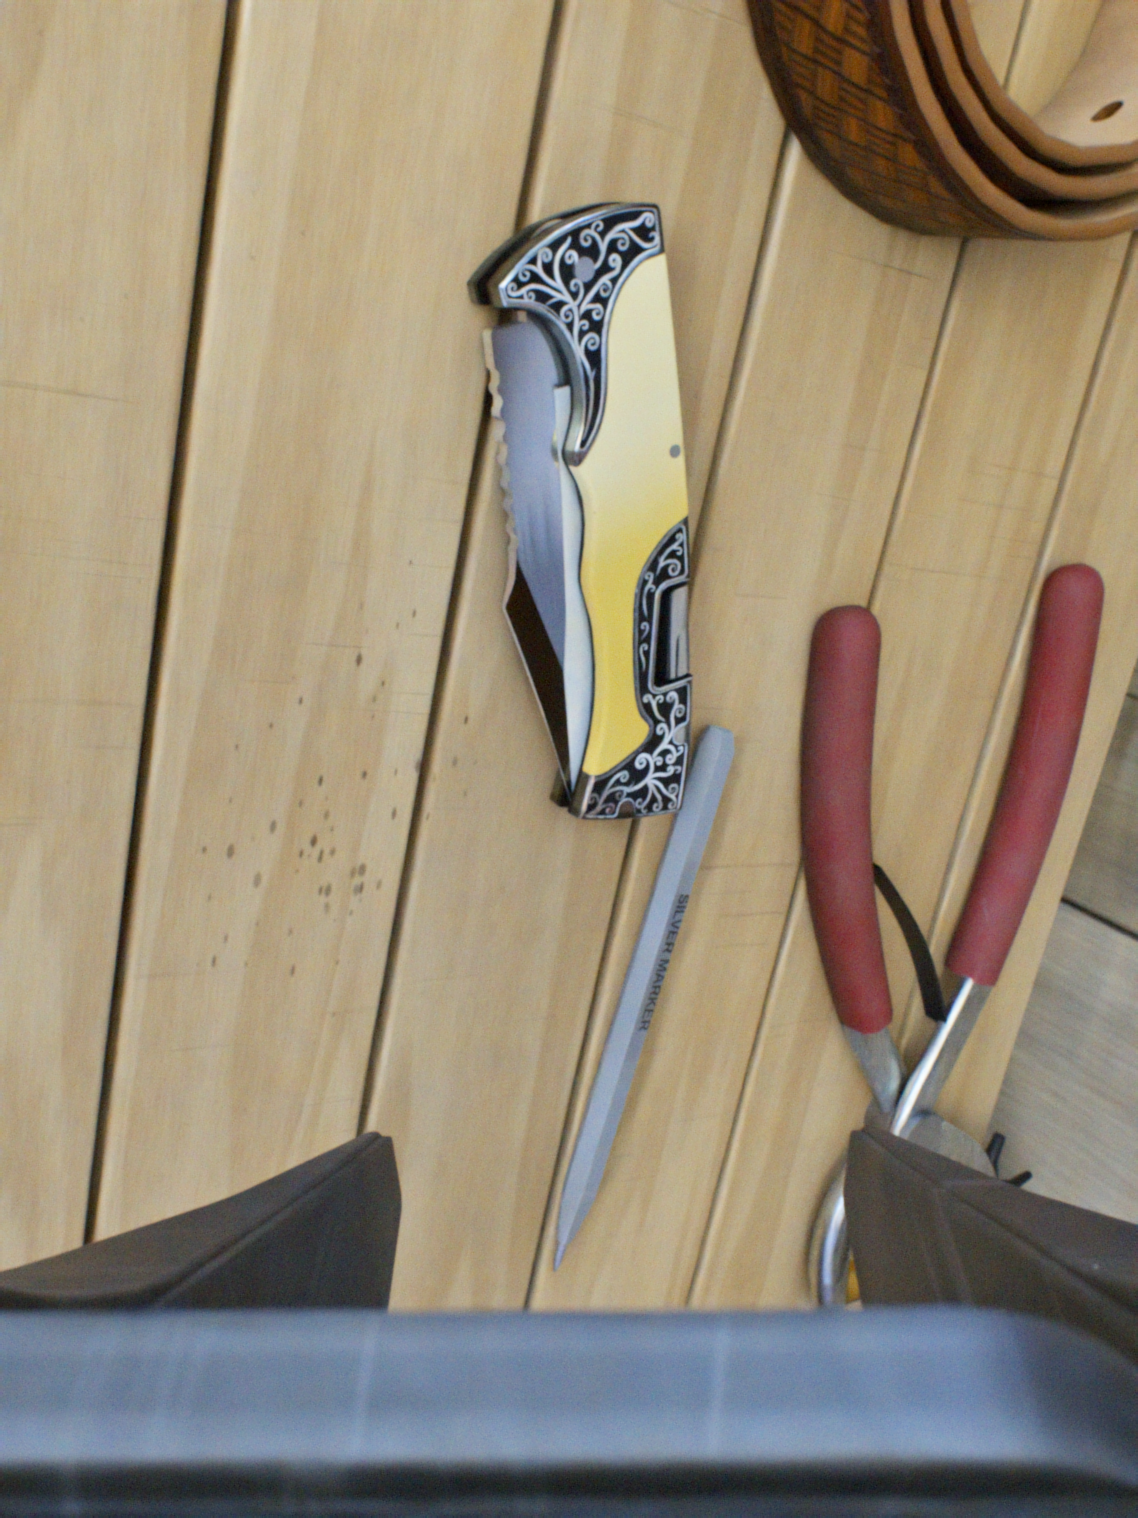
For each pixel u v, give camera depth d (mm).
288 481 233
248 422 226
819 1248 380
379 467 241
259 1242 96
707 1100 347
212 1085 266
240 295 218
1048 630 345
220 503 228
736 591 295
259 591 237
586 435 247
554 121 237
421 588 254
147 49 200
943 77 233
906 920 352
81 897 238
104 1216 263
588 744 275
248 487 230
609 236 236
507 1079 307
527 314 238
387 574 249
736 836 320
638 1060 328
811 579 305
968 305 303
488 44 226
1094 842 423
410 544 249
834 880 325
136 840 245
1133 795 412
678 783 288
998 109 241
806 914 343
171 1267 84
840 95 243
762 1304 390
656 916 307
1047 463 335
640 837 305
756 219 266
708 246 262
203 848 248
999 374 315
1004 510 332
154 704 237
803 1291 399
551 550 257
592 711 273
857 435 298
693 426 274
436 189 230
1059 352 324
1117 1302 75
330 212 222
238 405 224
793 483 293
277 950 263
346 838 263
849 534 307
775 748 317
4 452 208
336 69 215
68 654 223
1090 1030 421
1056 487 339
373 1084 290
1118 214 268
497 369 238
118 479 218
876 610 320
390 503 245
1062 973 430
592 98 239
